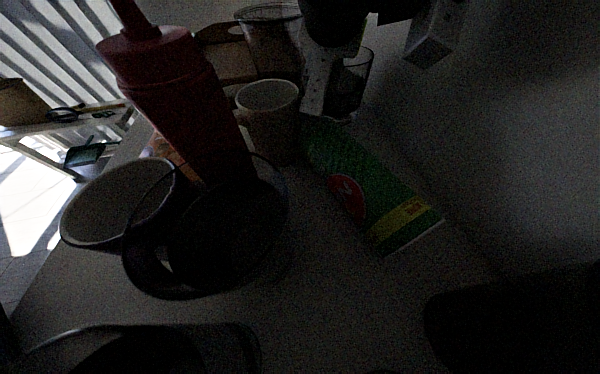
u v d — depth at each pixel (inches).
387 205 5.73
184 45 3.33
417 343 5.57
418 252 7.16
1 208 51.65
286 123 7.83
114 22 44.43
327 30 5.34
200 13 48.30
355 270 6.87
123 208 6.08
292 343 5.69
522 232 5.70
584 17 3.86
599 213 4.17
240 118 7.55
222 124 4.57
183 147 4.48
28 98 41.04
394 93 10.41
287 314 6.15
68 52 47.24
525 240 5.66
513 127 5.40
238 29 52.64
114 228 5.69
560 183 4.68
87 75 51.29
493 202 6.36
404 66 9.23
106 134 64.64
